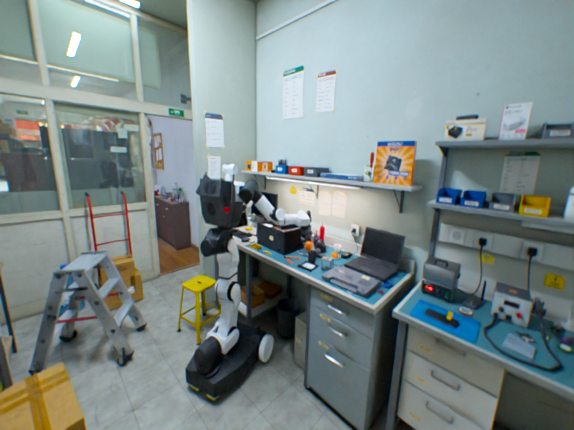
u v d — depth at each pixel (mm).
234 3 2568
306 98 2413
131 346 2313
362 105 2013
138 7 2875
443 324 1248
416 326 1277
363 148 2052
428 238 1780
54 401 1211
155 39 3213
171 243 4779
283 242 2082
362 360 1516
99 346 2300
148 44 3165
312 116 2387
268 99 2800
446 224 1632
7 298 2557
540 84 1300
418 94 1714
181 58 4120
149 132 5813
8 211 2534
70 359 2145
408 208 1853
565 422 1387
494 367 1107
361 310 1478
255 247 2211
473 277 1583
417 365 1355
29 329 2485
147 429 1621
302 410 1780
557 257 1285
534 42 1298
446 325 1241
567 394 911
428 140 1704
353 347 1553
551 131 1128
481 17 1434
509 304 1269
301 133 2512
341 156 2211
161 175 5638
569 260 1256
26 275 2633
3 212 2510
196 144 2534
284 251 2095
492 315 1324
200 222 2690
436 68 1621
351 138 2120
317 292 1716
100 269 2736
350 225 2231
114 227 3148
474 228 1548
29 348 2247
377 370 1593
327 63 2199
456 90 1559
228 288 1933
